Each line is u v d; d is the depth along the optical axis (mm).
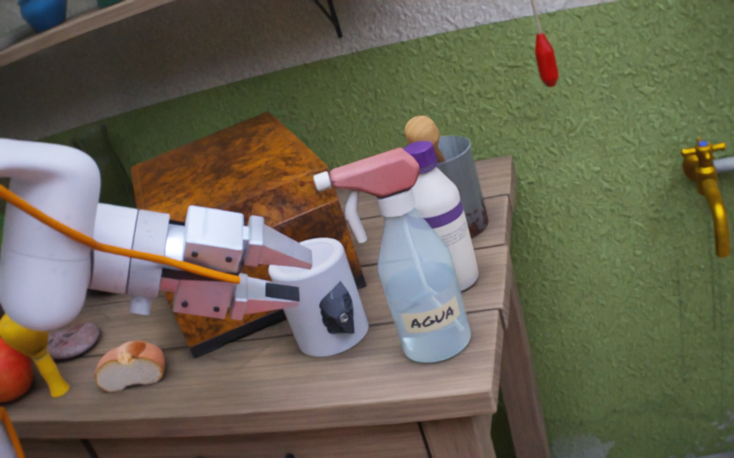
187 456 870
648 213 1181
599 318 1290
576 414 1399
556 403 1394
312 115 1208
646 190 1163
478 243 953
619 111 1112
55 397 898
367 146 1217
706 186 1040
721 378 1304
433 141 890
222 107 1229
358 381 773
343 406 747
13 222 539
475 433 773
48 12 1067
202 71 1204
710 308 1240
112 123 1279
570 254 1242
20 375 895
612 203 1185
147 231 640
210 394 821
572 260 1247
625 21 1045
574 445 1437
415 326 744
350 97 1182
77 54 1226
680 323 1265
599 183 1174
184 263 640
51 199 535
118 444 887
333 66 1163
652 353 1305
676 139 1114
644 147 1131
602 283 1256
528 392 1270
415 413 735
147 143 1286
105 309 1083
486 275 883
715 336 1264
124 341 981
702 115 1087
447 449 790
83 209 555
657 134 1117
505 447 1468
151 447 876
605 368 1337
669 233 1190
